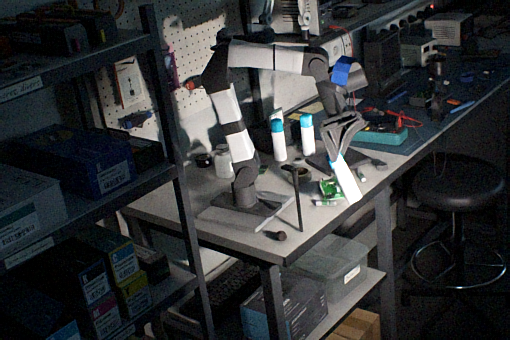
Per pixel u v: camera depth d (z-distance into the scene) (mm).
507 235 3212
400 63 2586
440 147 3075
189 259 1752
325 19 2171
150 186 1576
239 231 1738
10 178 1439
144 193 1566
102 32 1426
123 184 1542
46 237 1380
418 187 2451
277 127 2058
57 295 1570
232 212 1808
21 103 1683
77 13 1494
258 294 1975
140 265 1738
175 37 2010
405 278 2998
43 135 1648
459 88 2501
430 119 2261
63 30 1354
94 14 1455
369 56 2465
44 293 1608
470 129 2942
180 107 2078
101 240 1598
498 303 2760
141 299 1625
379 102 2472
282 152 2095
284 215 1785
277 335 1763
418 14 3069
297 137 2227
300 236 1677
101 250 1555
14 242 1335
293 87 2537
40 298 1502
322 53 1615
